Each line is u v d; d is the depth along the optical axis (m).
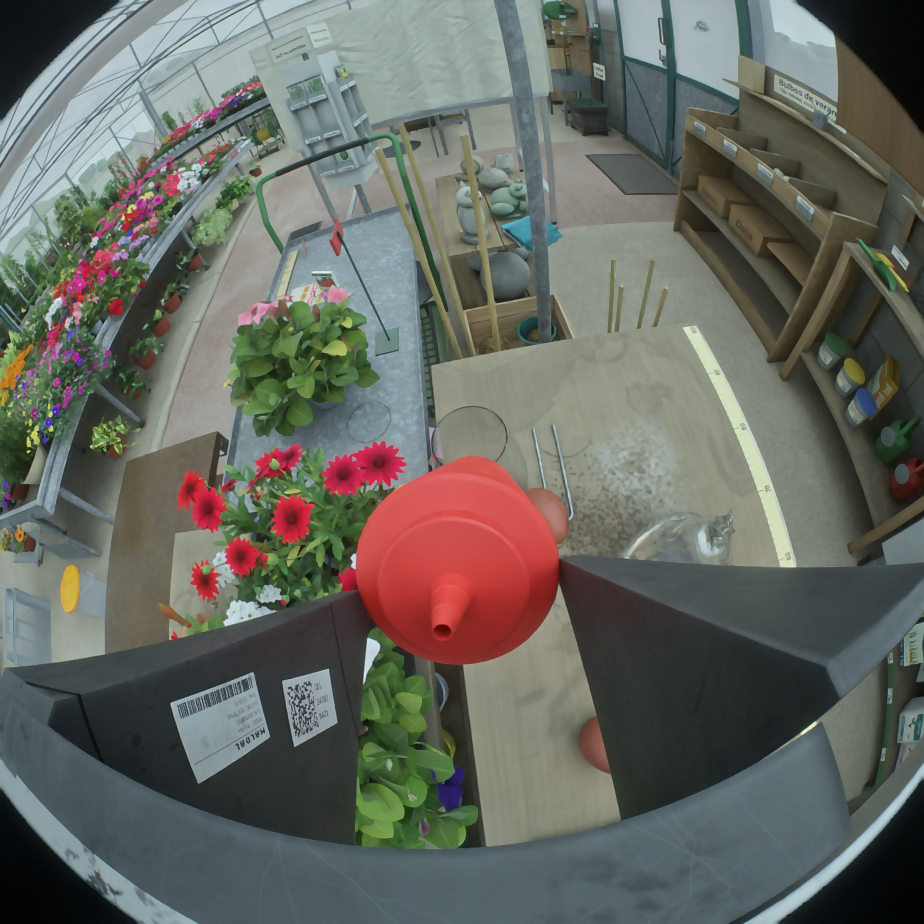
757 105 0.938
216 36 3.265
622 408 0.538
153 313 2.824
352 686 0.085
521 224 1.303
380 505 0.105
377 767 0.289
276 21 3.519
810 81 0.539
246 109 3.617
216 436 1.248
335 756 0.064
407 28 0.965
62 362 1.323
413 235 0.477
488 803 0.341
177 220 2.315
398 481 0.782
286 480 0.495
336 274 1.156
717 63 1.028
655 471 0.488
